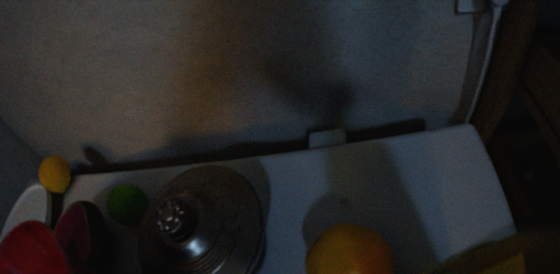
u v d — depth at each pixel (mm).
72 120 426
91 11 252
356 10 262
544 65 197
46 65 312
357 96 362
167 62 323
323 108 384
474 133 235
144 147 485
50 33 266
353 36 288
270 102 378
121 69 330
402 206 215
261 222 179
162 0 253
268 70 333
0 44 258
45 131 464
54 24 256
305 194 254
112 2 247
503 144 370
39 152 554
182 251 161
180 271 158
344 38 291
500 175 341
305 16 272
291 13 270
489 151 379
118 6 252
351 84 346
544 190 307
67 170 371
